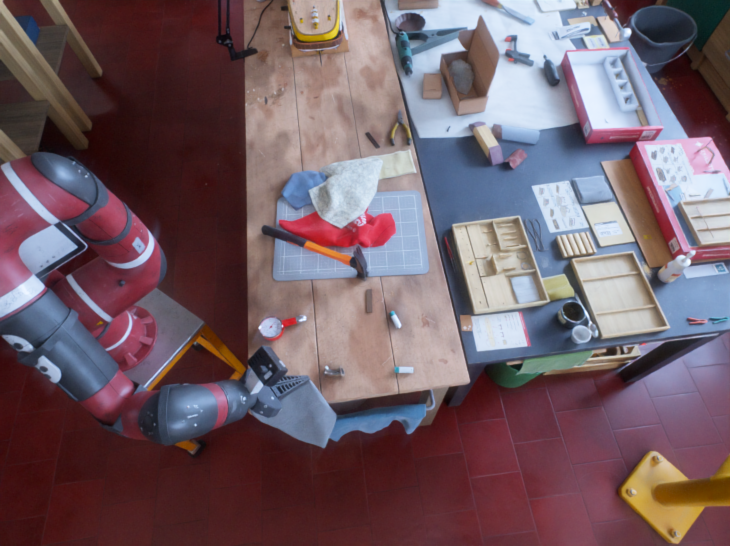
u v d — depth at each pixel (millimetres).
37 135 2216
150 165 2563
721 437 1830
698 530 1686
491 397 1921
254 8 1914
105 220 802
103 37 3092
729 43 2517
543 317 1267
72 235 991
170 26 3134
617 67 1712
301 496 1765
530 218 1421
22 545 1718
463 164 1528
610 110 1619
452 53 1691
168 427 747
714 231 1312
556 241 1379
